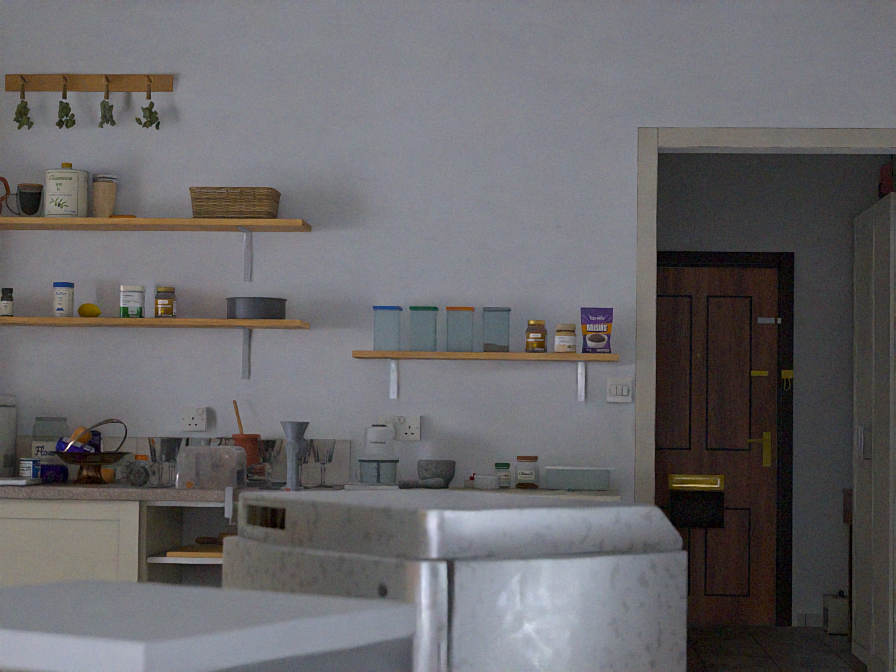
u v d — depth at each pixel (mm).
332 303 6404
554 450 6328
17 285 6482
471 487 6232
